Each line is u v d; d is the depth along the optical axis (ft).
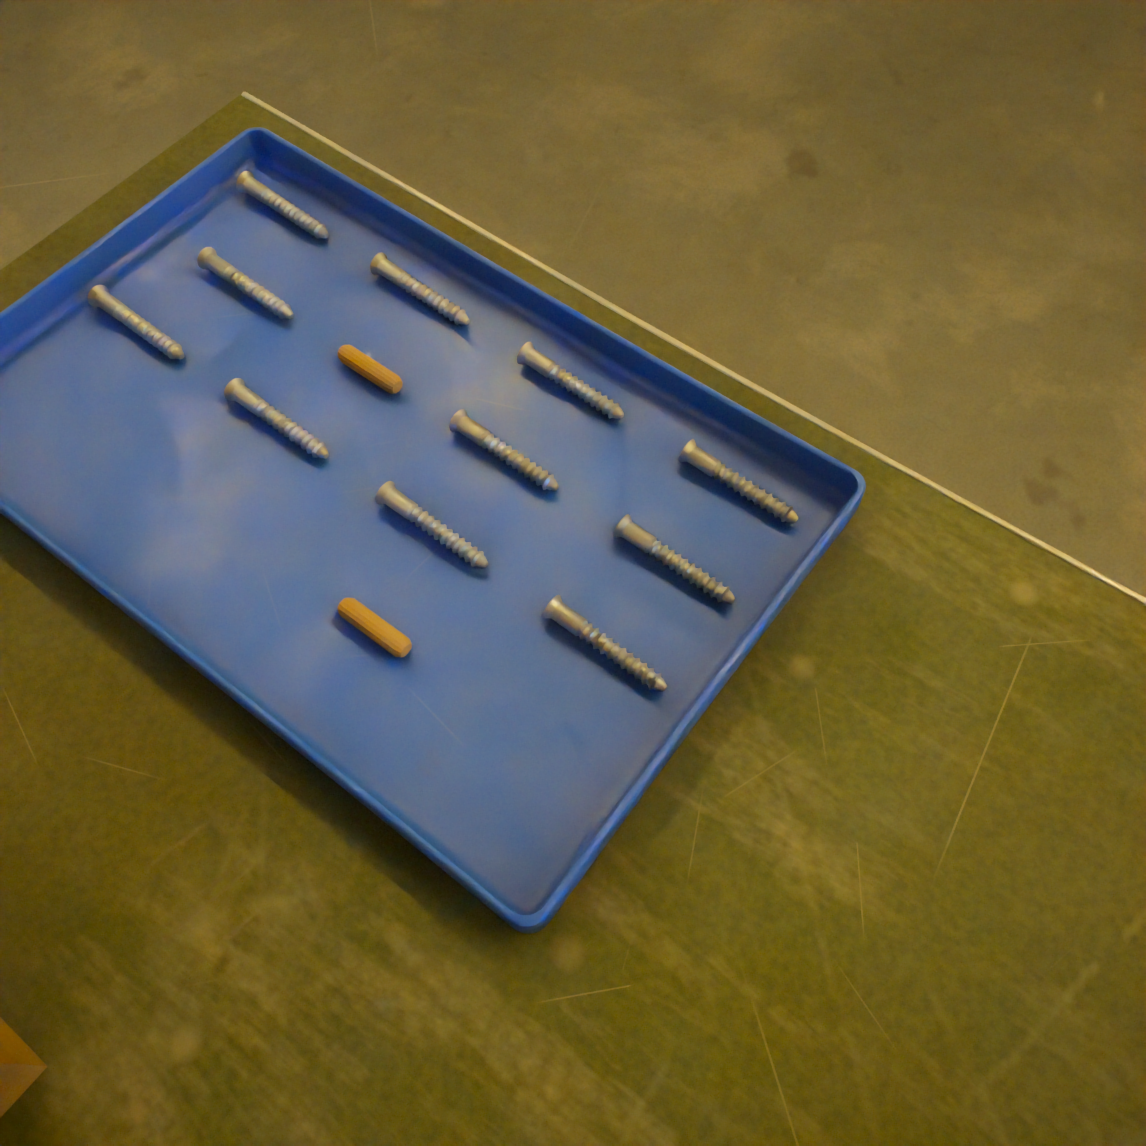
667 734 1.131
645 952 1.037
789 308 5.112
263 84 5.951
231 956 1.042
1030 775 1.117
